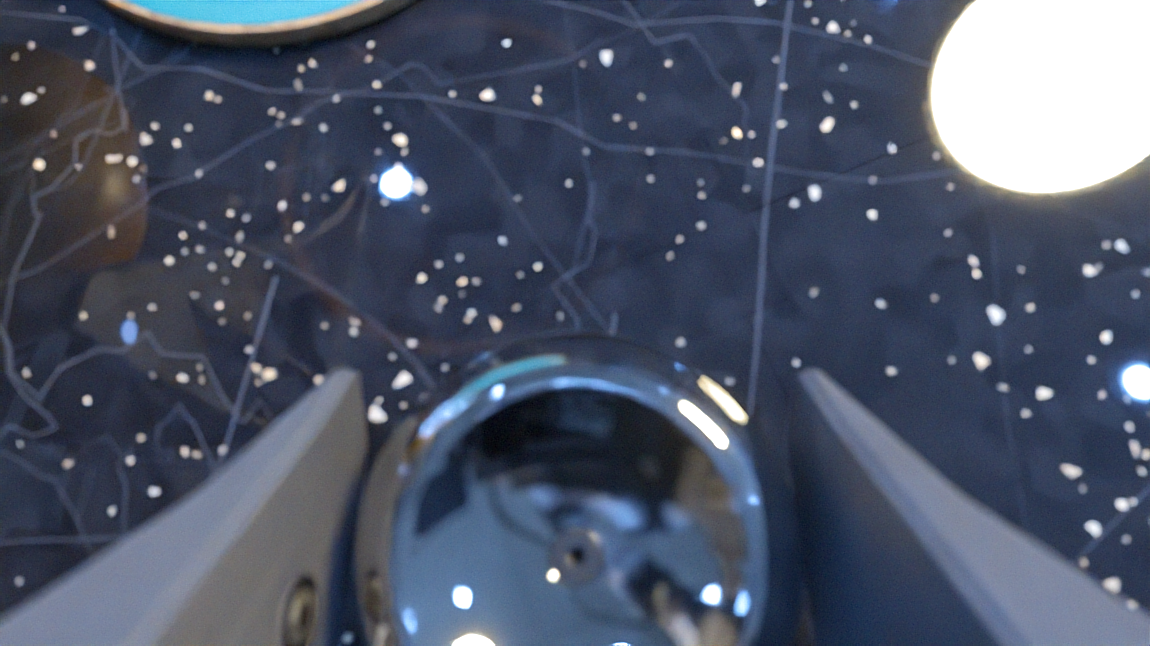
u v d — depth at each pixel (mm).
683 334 111
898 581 66
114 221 119
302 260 116
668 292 113
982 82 120
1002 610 53
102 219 119
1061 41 121
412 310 114
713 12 124
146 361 113
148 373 112
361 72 124
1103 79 119
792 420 94
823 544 83
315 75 124
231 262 116
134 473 109
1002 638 51
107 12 128
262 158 120
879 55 121
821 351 110
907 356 110
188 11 121
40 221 119
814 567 86
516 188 118
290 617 73
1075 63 120
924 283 112
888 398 108
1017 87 119
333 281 115
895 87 120
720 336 111
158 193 120
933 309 111
